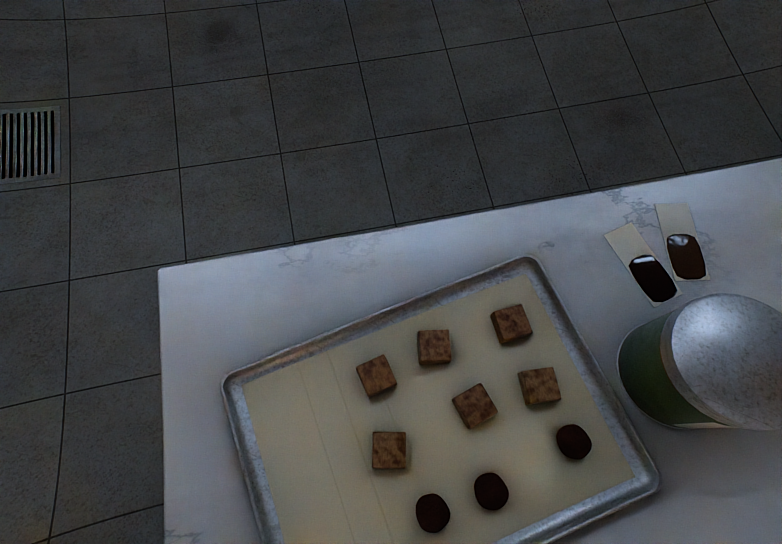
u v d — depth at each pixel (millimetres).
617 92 1671
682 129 1624
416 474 410
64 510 1206
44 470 1234
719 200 512
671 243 491
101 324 1356
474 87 1666
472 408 414
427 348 431
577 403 433
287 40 1715
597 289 475
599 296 473
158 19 1728
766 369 362
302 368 438
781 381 360
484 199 1519
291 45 1708
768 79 1693
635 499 396
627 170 1566
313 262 478
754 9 1791
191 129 1580
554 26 1765
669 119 1637
